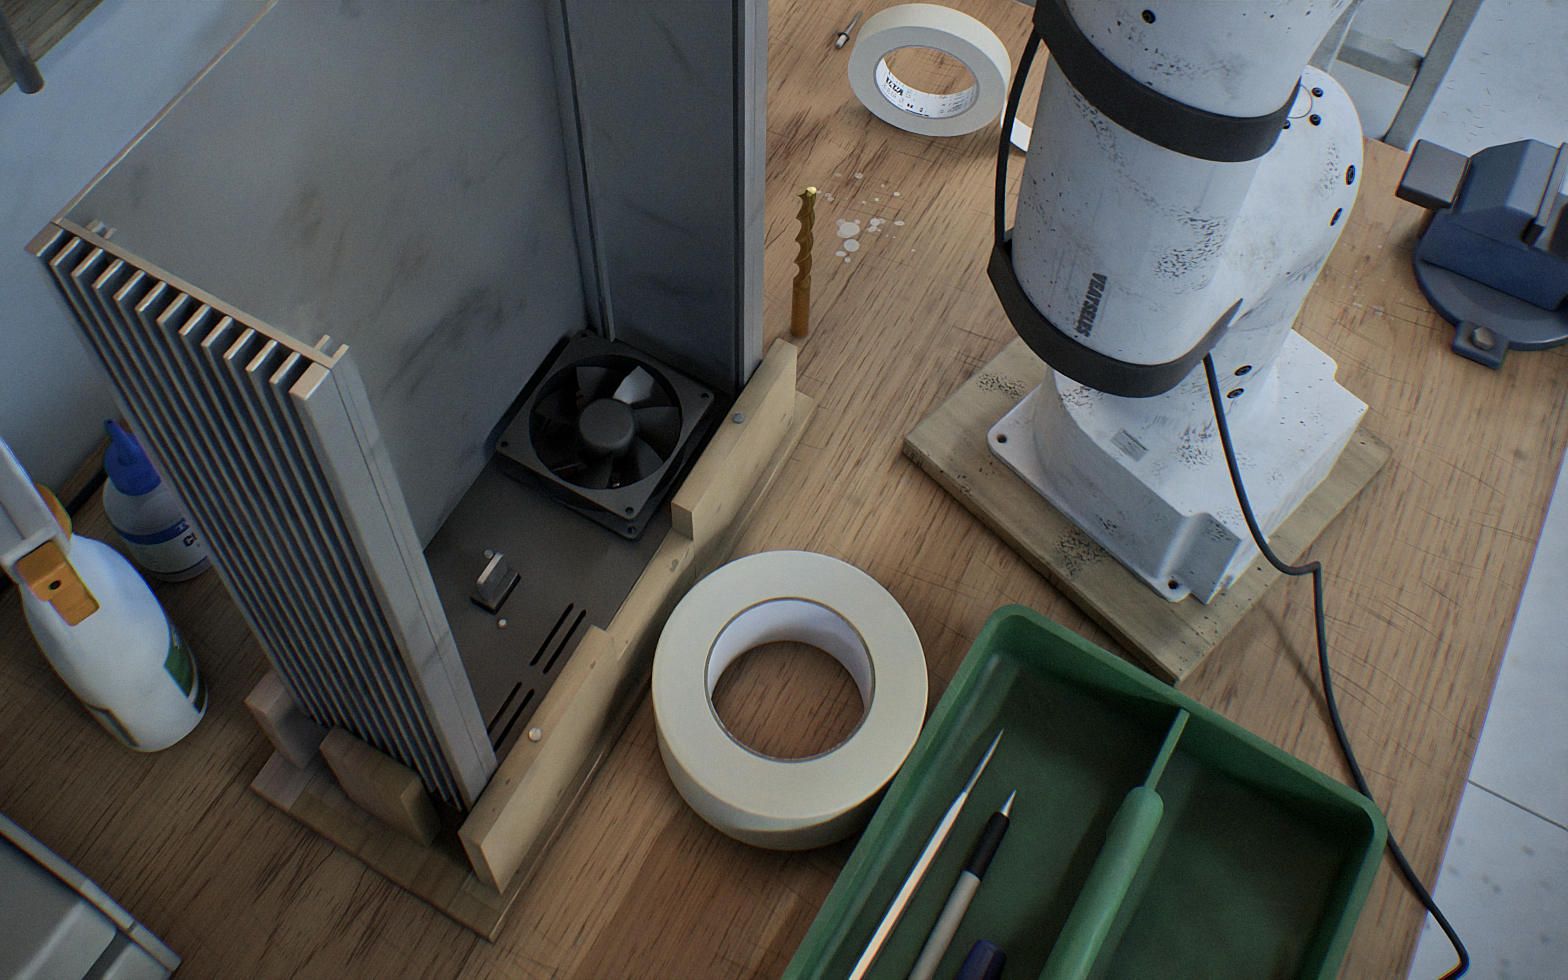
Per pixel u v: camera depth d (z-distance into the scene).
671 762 0.772
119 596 0.736
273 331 0.448
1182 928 0.755
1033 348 0.642
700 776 0.750
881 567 0.864
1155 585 0.836
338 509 0.502
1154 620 0.830
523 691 0.763
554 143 0.750
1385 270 0.974
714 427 0.845
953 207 1.003
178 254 0.528
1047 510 0.866
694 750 0.757
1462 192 0.931
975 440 0.891
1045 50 1.078
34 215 0.797
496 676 0.768
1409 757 0.804
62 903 0.651
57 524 0.649
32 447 0.868
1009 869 0.771
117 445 0.782
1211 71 0.489
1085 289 0.594
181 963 0.751
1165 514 0.793
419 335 0.706
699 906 0.764
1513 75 2.188
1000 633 0.811
